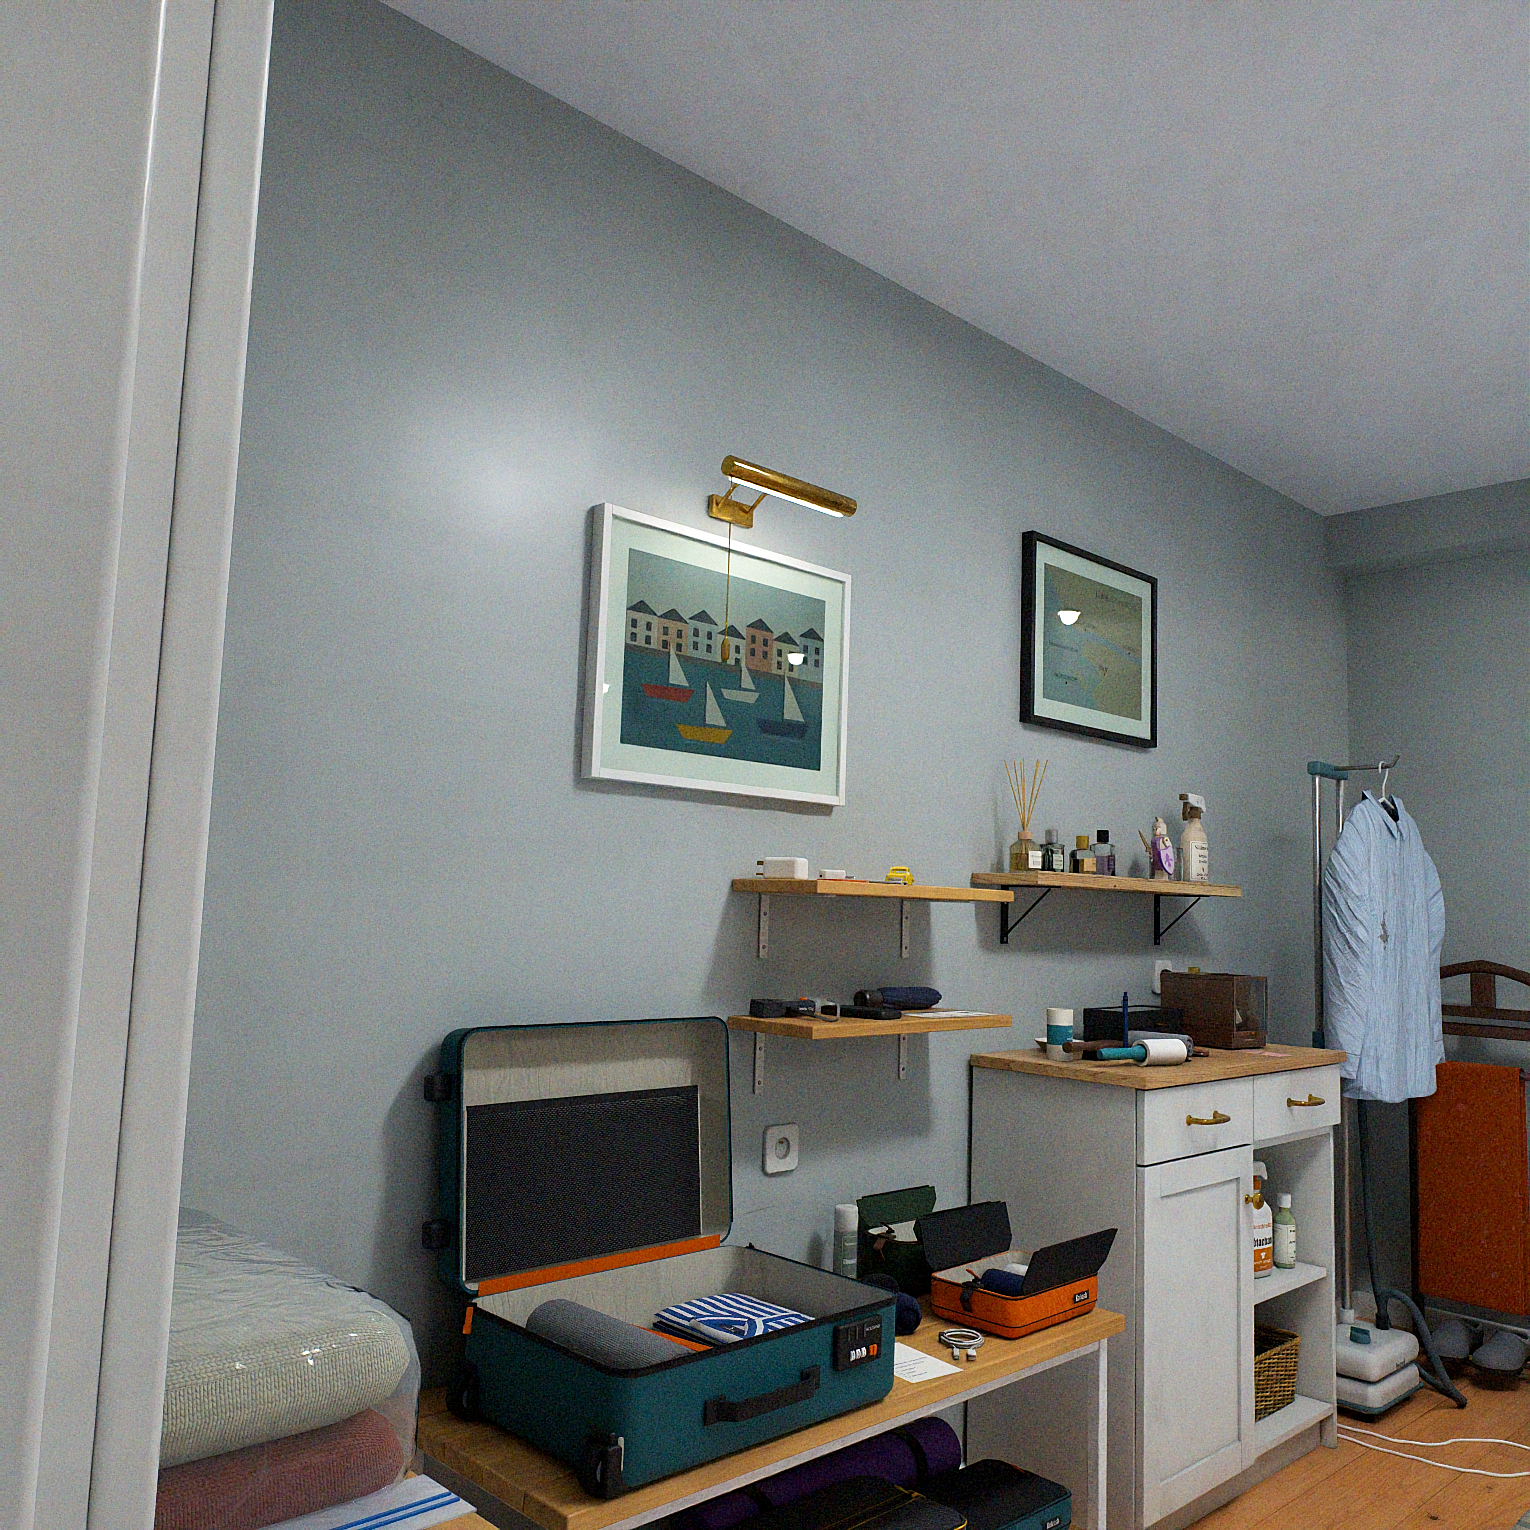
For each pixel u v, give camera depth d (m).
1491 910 3.895
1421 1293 3.729
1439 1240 3.574
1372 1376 3.162
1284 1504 2.710
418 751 1.910
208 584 0.252
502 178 2.066
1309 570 4.109
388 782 1.874
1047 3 1.888
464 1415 1.729
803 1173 2.414
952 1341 2.098
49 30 0.165
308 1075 1.769
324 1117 1.781
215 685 0.252
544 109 2.130
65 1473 0.227
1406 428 3.444
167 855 0.244
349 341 1.868
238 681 1.731
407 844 1.890
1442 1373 3.264
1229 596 3.721
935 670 2.766
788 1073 2.400
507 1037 1.975
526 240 2.092
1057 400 3.151
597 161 2.202
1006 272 2.682
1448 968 3.747
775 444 2.464
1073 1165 2.568
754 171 2.345
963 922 2.787
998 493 2.960
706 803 2.296
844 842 2.539
